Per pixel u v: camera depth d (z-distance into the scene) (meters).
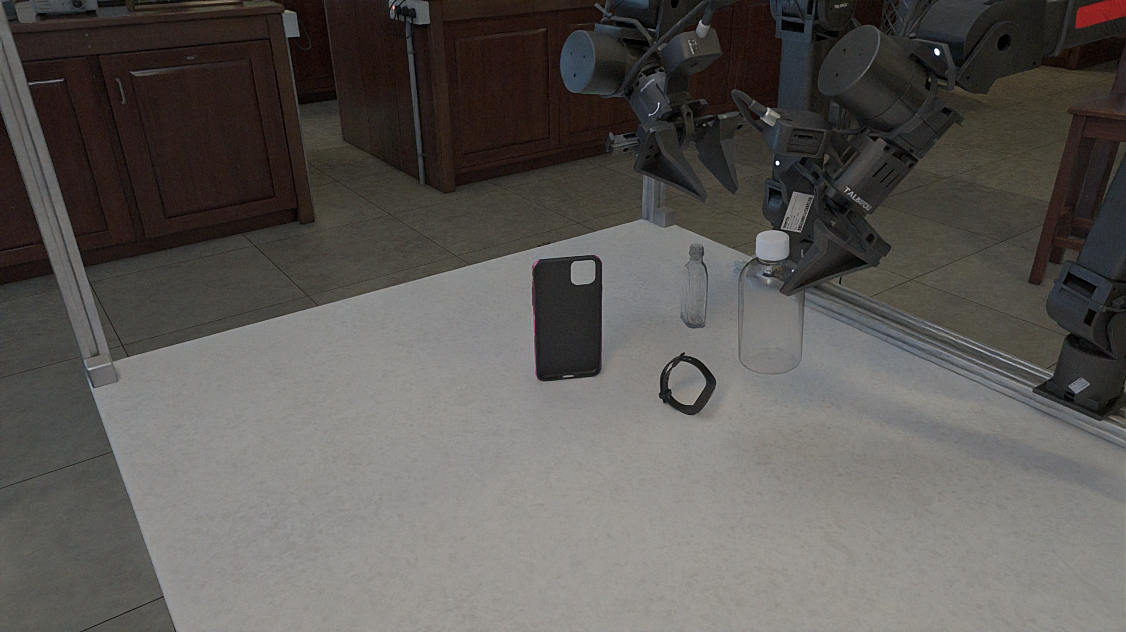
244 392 0.970
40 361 2.539
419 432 0.892
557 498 0.790
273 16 3.208
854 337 1.069
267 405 0.944
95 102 2.956
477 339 1.078
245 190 3.372
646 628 0.649
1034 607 0.665
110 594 1.682
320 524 0.763
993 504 0.776
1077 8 0.664
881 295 2.869
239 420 0.918
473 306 1.166
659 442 0.869
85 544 1.814
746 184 3.989
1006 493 0.790
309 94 5.699
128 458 0.859
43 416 2.267
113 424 0.915
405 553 0.727
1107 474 0.814
